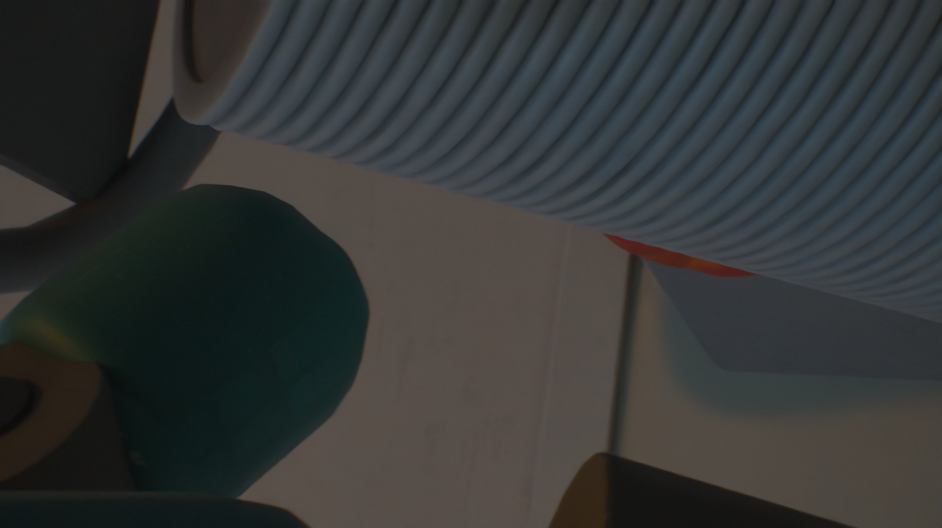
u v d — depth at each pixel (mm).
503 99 198
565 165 211
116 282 149
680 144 205
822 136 202
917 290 234
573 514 85
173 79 241
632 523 77
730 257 236
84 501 78
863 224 217
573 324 769
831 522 84
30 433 138
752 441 734
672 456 742
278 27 188
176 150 627
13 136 587
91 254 154
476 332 854
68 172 608
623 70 194
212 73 220
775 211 215
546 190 217
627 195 216
